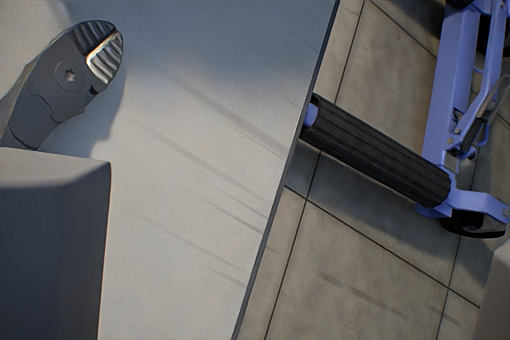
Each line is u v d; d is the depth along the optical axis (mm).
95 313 91
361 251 1457
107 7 285
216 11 316
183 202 300
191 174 303
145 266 287
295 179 1369
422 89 1603
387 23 1553
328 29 356
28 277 61
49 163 74
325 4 355
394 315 1500
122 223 283
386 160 1331
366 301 1455
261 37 330
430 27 1638
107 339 275
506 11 1530
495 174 1742
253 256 319
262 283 1307
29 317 63
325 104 1252
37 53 267
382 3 1549
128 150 287
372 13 1527
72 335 76
